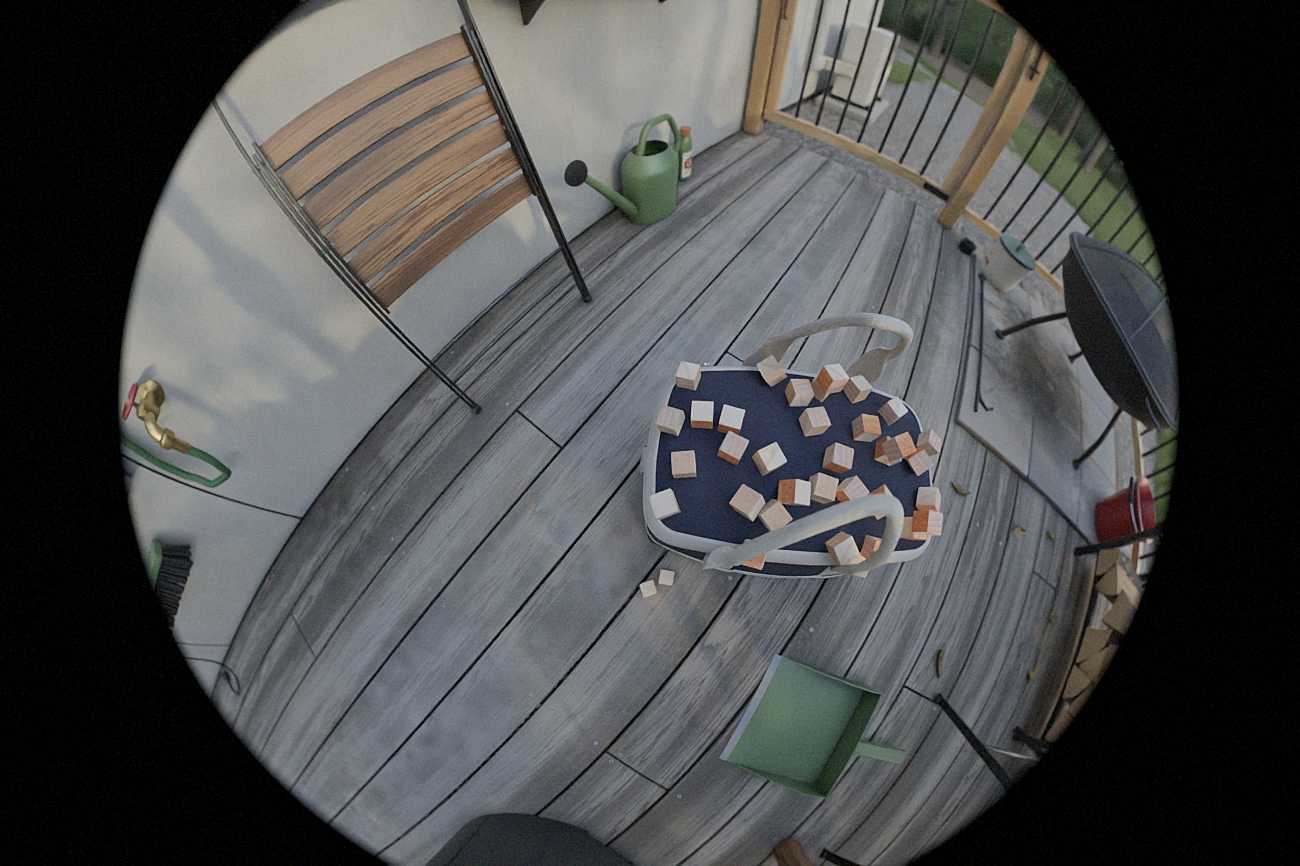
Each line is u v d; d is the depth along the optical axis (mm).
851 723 425
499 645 524
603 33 557
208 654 332
